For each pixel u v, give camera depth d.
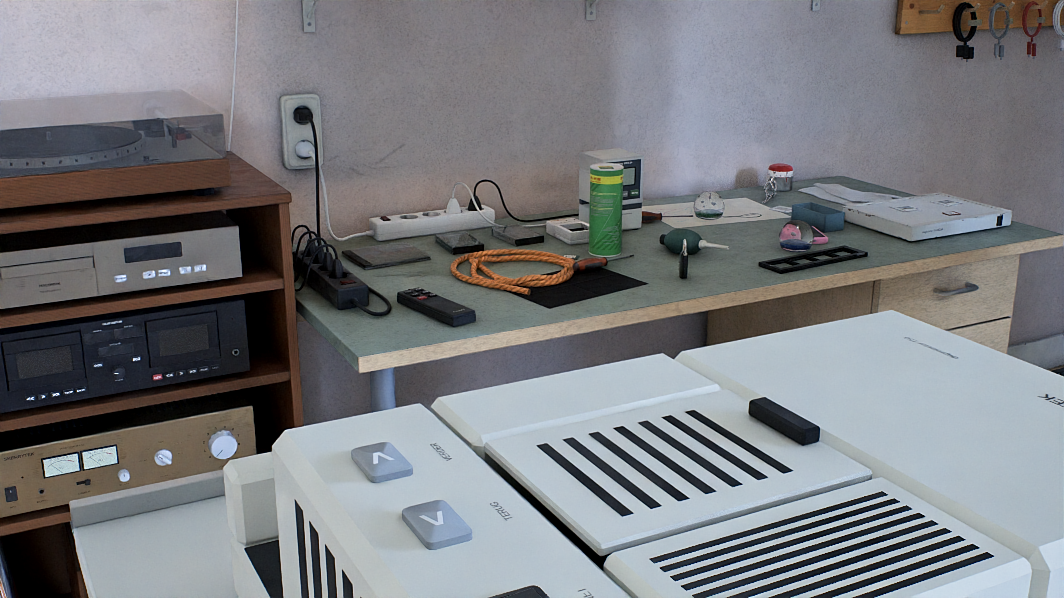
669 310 2.003
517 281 2.075
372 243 2.380
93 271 1.797
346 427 0.393
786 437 0.385
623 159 2.412
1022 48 3.256
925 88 3.125
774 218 2.578
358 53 2.360
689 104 2.778
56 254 1.764
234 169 2.074
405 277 2.148
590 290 2.067
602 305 1.987
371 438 0.384
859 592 0.295
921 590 0.296
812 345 0.469
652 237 2.424
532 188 2.640
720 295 2.047
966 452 0.373
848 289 2.433
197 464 1.967
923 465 0.364
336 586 0.339
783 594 0.294
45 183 1.732
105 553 0.552
